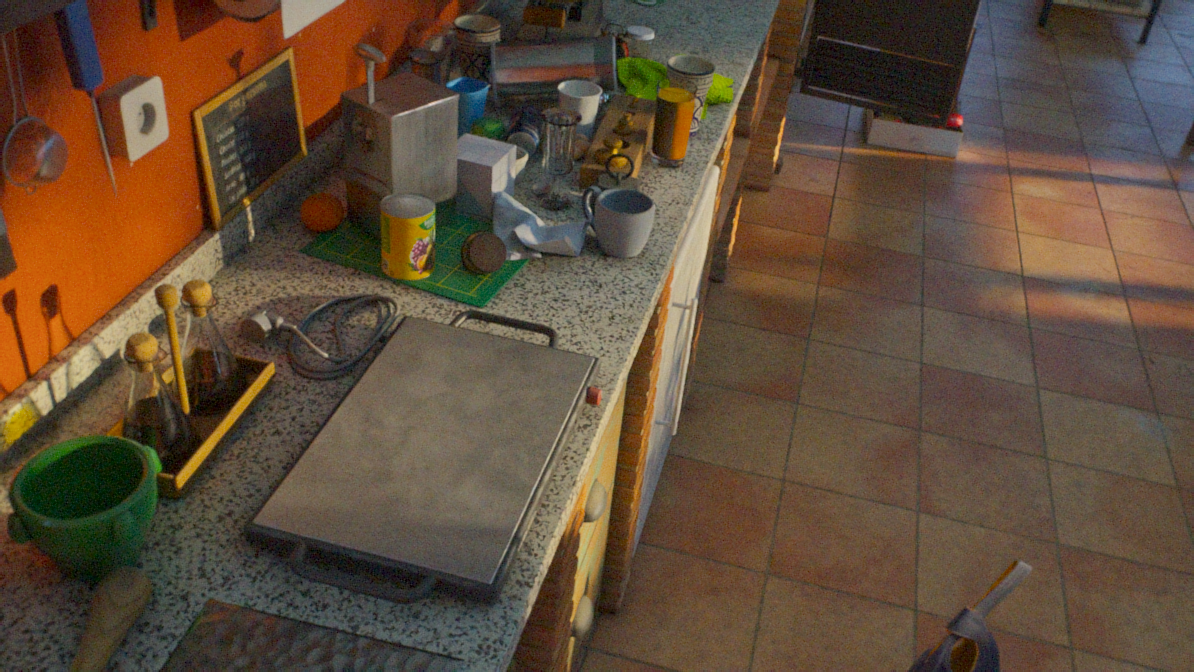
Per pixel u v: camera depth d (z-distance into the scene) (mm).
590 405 1377
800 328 3270
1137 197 4244
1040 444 2908
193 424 1268
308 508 1139
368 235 1669
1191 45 5908
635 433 2033
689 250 2149
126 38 1281
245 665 1013
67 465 1098
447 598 1100
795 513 2605
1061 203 4140
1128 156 4571
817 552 2504
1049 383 3146
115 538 1027
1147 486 2802
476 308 1535
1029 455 2867
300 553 1089
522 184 1859
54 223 1227
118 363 1364
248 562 1116
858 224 3855
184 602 1067
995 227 3930
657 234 1756
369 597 1092
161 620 1047
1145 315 3509
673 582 2391
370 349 1399
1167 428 3016
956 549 2552
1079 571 2528
